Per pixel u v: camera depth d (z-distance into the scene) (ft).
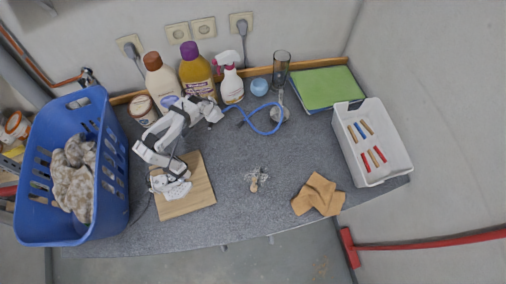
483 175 1.169
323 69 2.705
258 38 2.480
